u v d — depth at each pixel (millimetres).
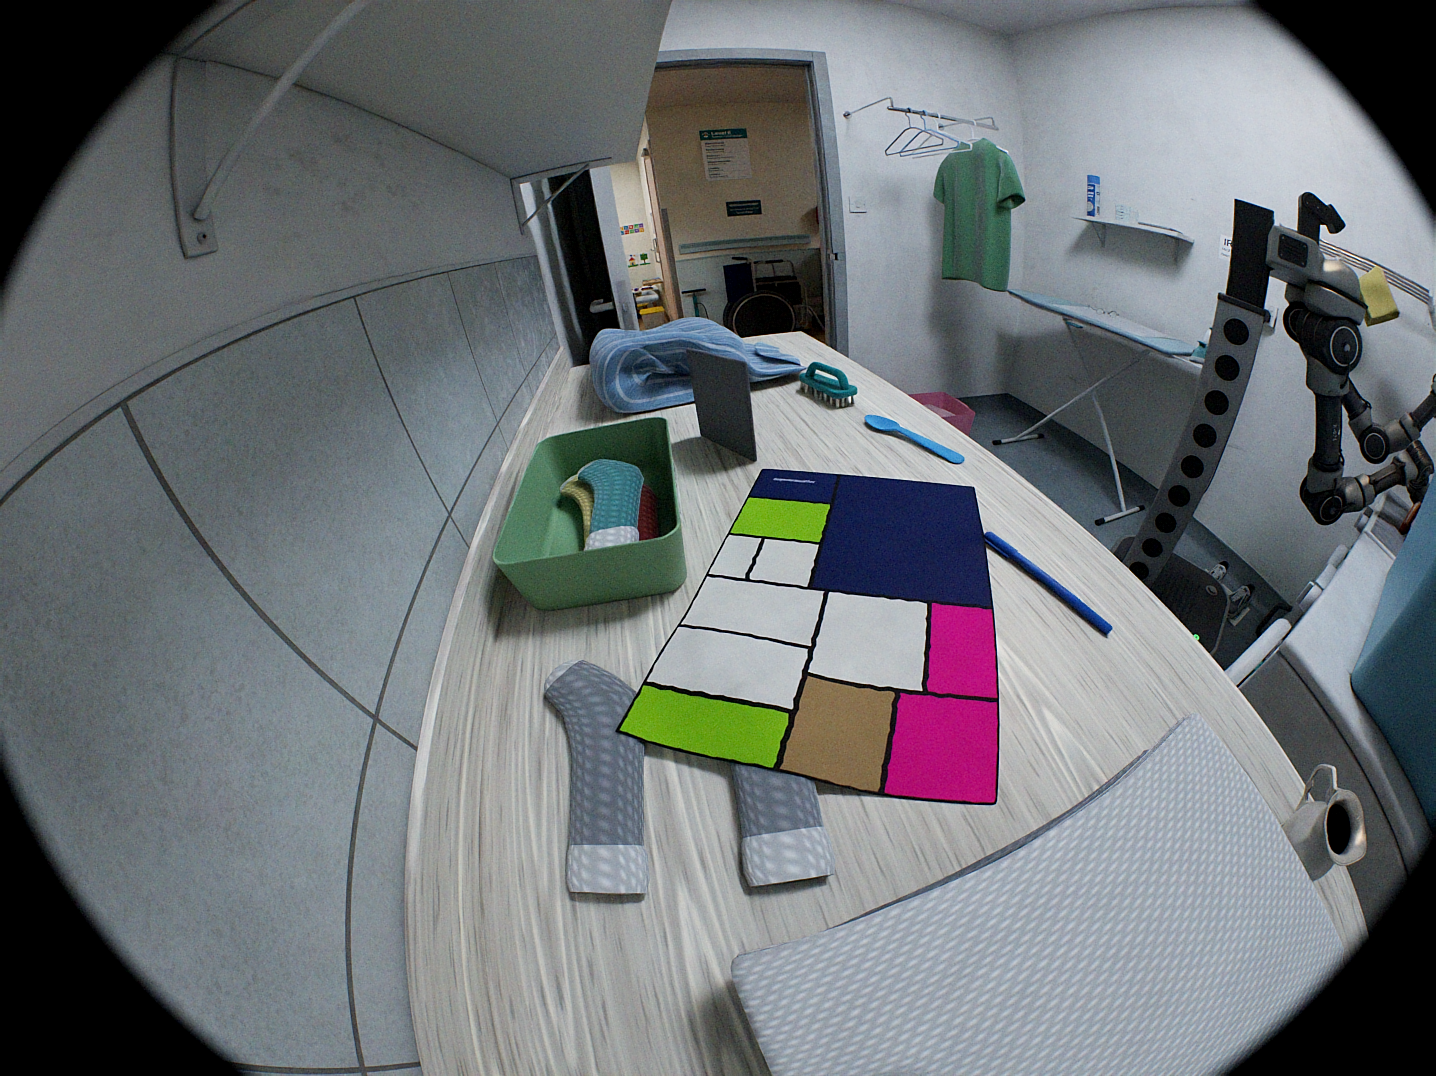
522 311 664
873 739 257
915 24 1037
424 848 161
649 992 138
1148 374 1501
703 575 396
